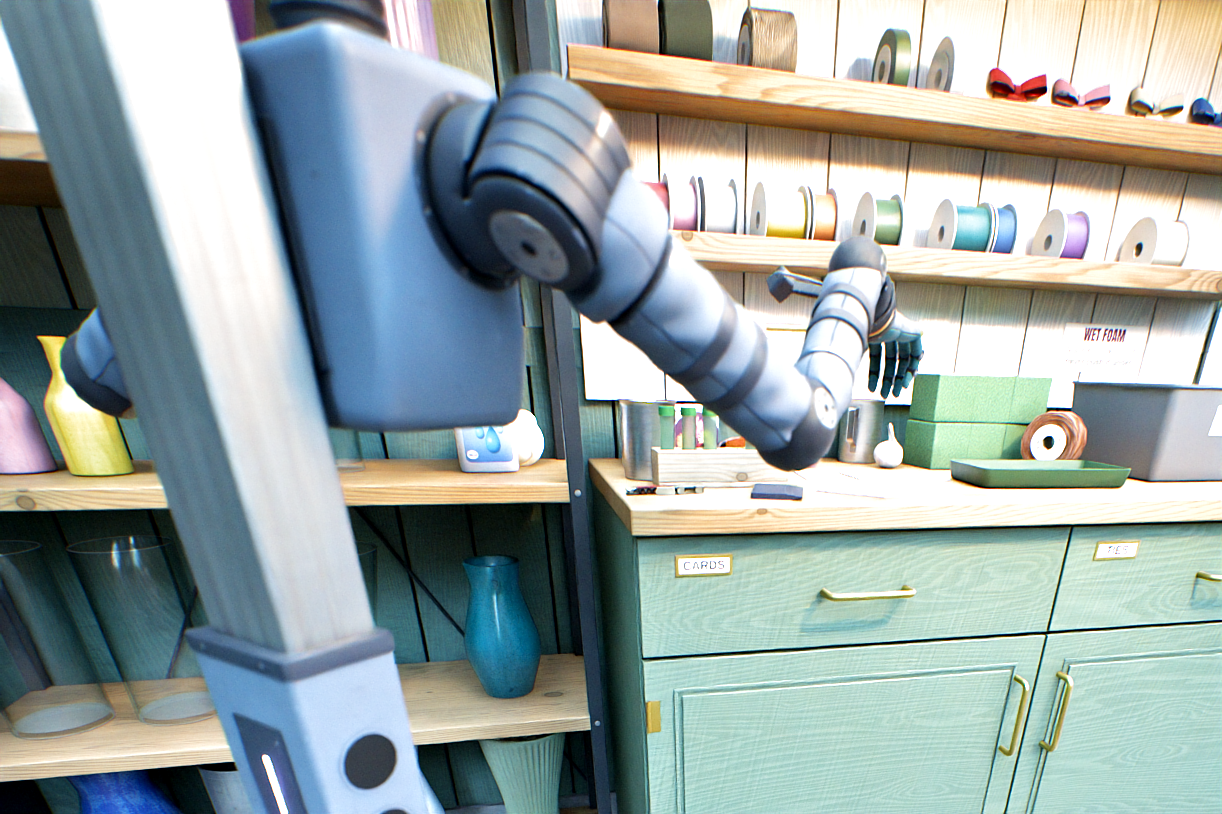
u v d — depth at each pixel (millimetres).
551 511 1466
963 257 1306
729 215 1200
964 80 1185
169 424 518
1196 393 1230
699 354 584
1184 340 1606
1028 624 1202
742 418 643
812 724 1184
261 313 490
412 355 529
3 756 1136
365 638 604
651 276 532
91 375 758
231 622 592
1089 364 1576
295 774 620
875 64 1210
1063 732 1330
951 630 1170
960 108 1198
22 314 1133
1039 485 1188
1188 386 1215
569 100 461
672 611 1037
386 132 470
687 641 1065
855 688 1172
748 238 1210
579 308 544
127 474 1093
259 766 643
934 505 1039
